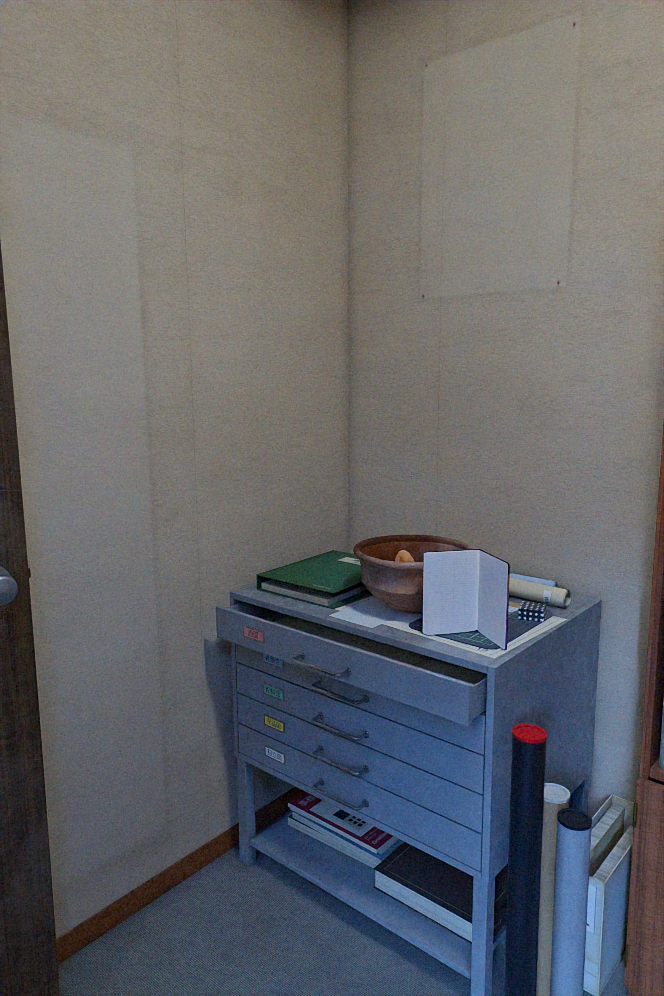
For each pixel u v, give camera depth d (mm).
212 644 1908
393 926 1655
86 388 1556
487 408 1921
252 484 1955
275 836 1970
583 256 1707
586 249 1701
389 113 1994
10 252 1405
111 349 1591
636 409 1676
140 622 1727
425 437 2060
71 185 1484
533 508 1875
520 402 1859
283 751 1803
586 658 1738
